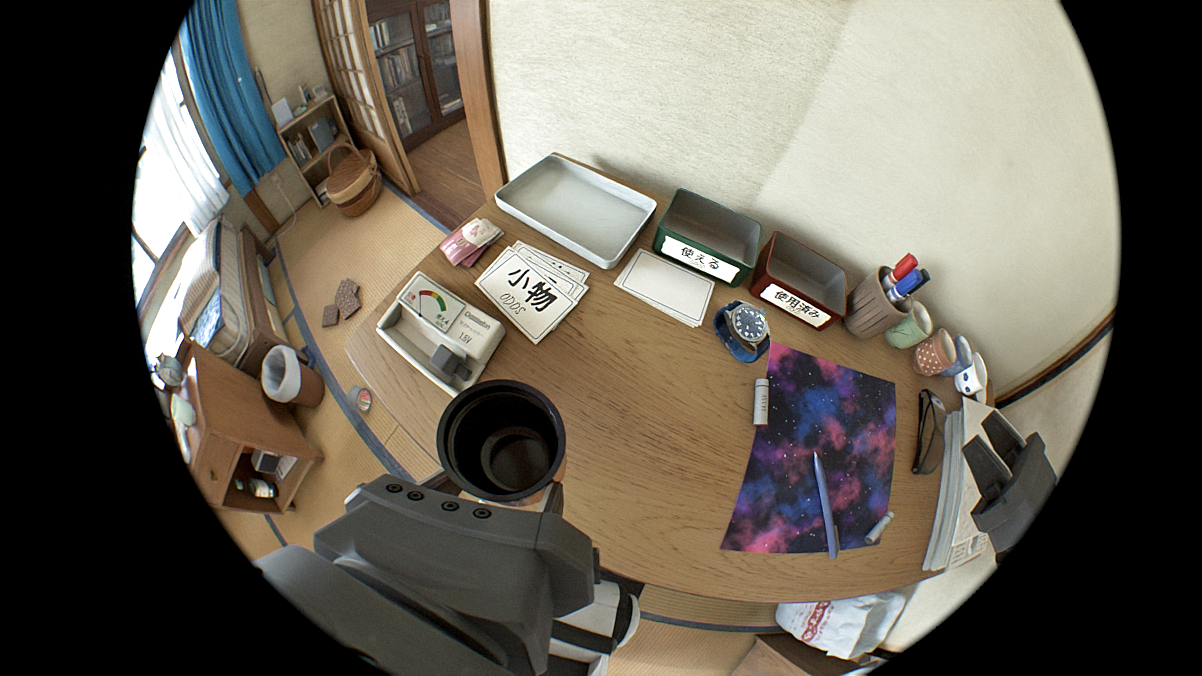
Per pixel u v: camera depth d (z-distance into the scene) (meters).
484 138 0.649
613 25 0.349
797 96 0.303
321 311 0.836
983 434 0.143
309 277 0.913
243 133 0.513
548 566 0.056
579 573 0.056
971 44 0.108
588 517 0.179
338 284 0.948
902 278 0.266
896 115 0.238
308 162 1.024
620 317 0.323
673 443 0.236
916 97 0.206
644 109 0.430
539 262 0.353
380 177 1.382
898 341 0.303
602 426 0.241
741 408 0.264
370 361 0.226
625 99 0.432
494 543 0.057
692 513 0.188
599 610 0.163
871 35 0.197
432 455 0.186
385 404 0.202
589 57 0.404
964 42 0.115
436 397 0.226
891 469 0.192
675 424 0.249
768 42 0.275
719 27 0.291
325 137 1.088
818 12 0.217
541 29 0.397
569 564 0.058
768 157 0.383
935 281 0.321
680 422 0.251
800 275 0.398
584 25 0.366
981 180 0.189
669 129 0.434
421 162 1.603
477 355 0.240
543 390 0.256
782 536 0.161
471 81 0.532
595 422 0.243
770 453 0.228
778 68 0.292
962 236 0.249
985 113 0.141
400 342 0.237
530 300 0.314
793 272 0.401
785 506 0.186
